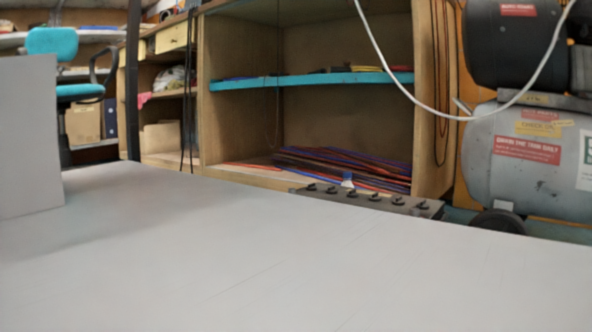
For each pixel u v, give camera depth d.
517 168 0.643
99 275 0.279
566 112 0.595
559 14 0.517
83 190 0.595
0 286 0.220
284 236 0.395
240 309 0.246
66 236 0.363
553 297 0.218
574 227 0.915
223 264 0.322
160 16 1.638
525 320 0.198
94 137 1.980
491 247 0.337
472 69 0.723
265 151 1.658
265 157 1.595
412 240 0.373
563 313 0.192
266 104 1.618
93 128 1.962
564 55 0.534
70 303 0.225
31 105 0.416
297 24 1.550
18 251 0.300
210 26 1.286
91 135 1.960
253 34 1.480
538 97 0.629
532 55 0.583
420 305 0.243
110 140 2.096
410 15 1.228
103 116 2.056
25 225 0.385
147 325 0.215
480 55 0.676
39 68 0.415
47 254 0.306
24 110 0.407
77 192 0.579
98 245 0.347
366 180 1.076
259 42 1.518
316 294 0.269
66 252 0.318
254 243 0.374
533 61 0.589
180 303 0.249
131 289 0.262
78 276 0.271
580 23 0.484
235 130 1.488
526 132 0.629
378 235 0.393
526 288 0.242
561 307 0.201
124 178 0.705
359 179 1.092
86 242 0.351
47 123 0.447
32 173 0.435
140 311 0.231
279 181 1.142
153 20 2.493
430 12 0.835
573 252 0.292
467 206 1.195
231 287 0.279
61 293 0.236
